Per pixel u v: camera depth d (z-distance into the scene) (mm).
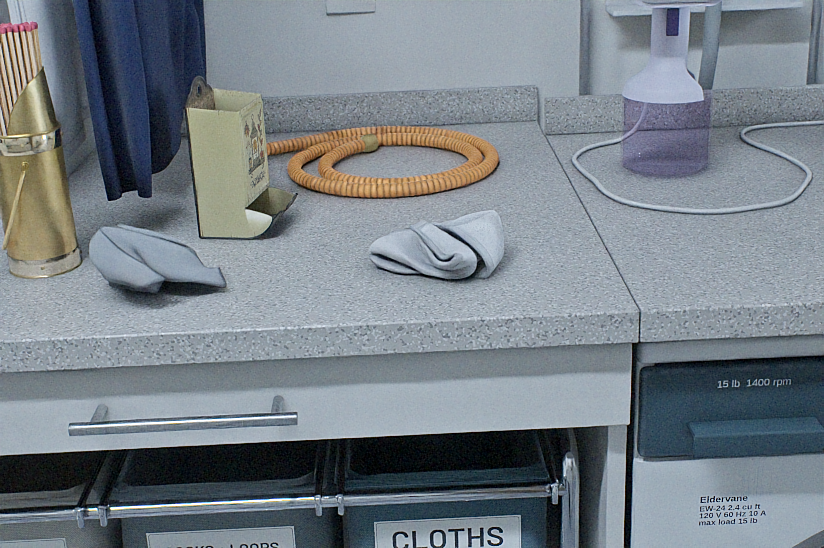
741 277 1068
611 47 1645
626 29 1636
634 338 1015
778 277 1064
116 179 1194
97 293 1096
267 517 1169
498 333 1010
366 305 1041
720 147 1489
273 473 1519
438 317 1009
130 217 1313
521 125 1641
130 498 1157
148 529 1171
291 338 1006
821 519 1137
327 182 1356
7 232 1113
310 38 1629
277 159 1523
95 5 1148
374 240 1206
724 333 1015
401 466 1528
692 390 1075
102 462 1199
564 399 1057
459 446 1516
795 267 1086
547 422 1065
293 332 1004
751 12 1632
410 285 1082
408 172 1440
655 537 1140
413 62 1645
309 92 1657
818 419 1090
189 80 1535
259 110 1242
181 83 1472
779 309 1008
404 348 1013
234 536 1176
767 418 1088
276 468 1515
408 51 1639
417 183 1338
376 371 1042
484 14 1623
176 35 1450
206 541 1177
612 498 1120
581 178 1385
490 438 1508
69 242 1150
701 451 1069
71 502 1158
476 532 1181
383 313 1022
